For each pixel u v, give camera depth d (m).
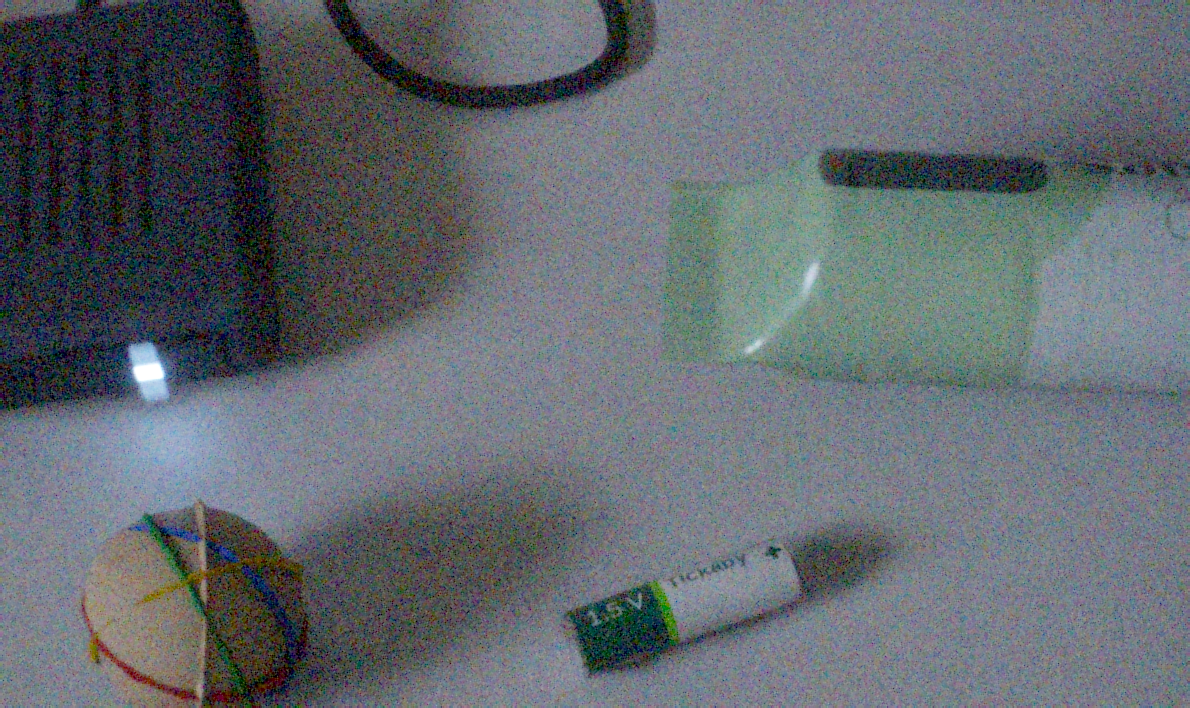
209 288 0.398
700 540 0.396
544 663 0.381
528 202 0.450
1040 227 0.377
